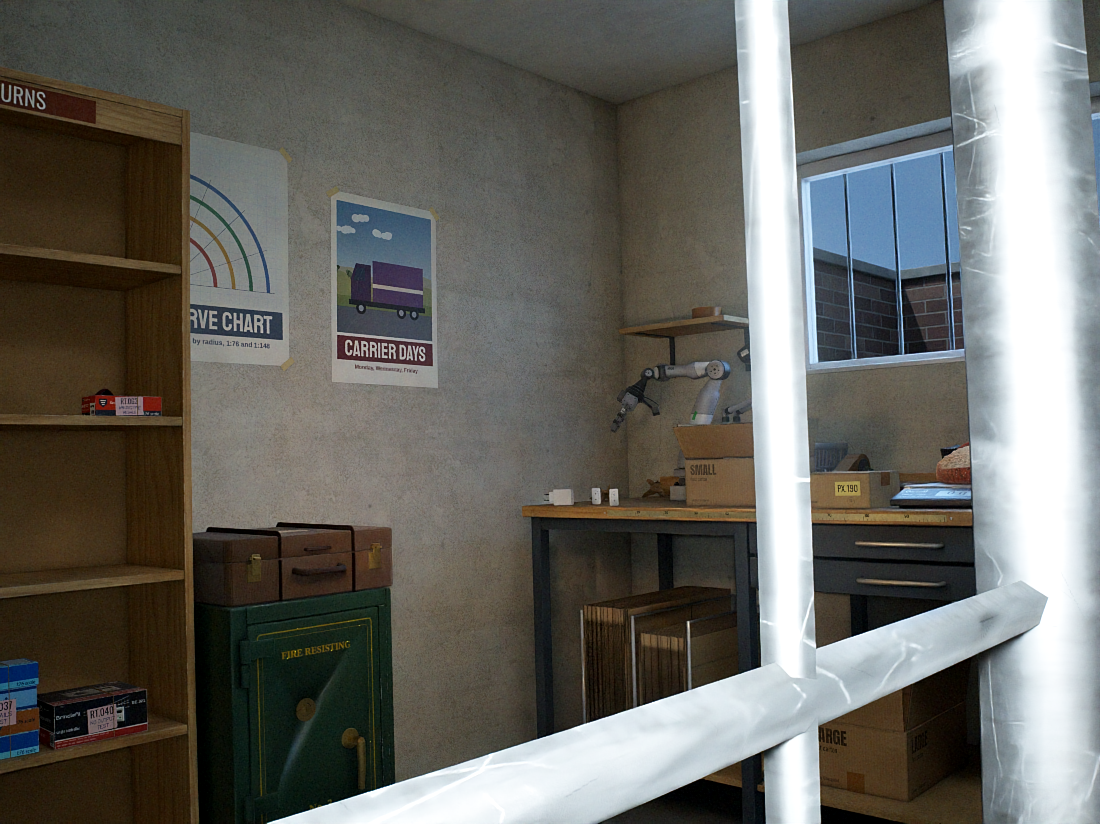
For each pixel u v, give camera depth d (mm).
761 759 2864
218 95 2671
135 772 2376
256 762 2185
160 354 2314
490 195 3401
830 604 3280
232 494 2642
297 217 2836
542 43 3333
